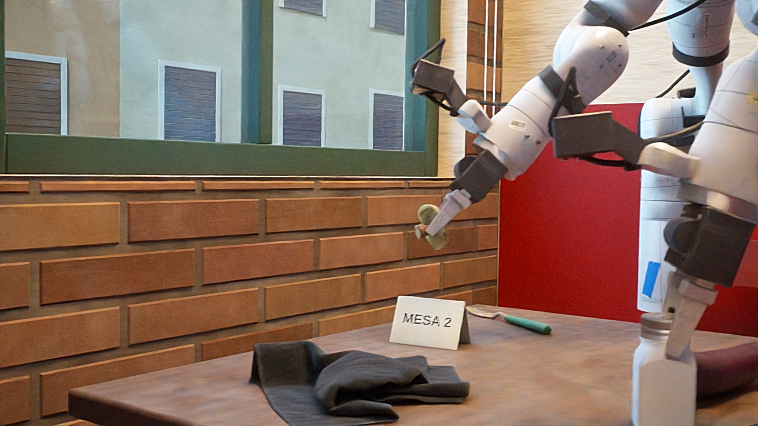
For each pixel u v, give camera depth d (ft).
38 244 3.395
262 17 4.617
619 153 2.398
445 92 3.559
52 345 3.461
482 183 3.490
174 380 2.927
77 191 3.528
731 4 4.011
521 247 6.184
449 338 3.519
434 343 3.540
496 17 6.130
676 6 4.071
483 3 5.982
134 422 2.595
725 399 2.787
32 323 3.388
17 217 3.321
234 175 4.488
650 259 4.510
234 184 4.206
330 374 2.701
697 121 4.369
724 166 2.281
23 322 3.358
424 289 5.547
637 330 3.995
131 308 3.756
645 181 4.529
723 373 2.724
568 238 5.974
